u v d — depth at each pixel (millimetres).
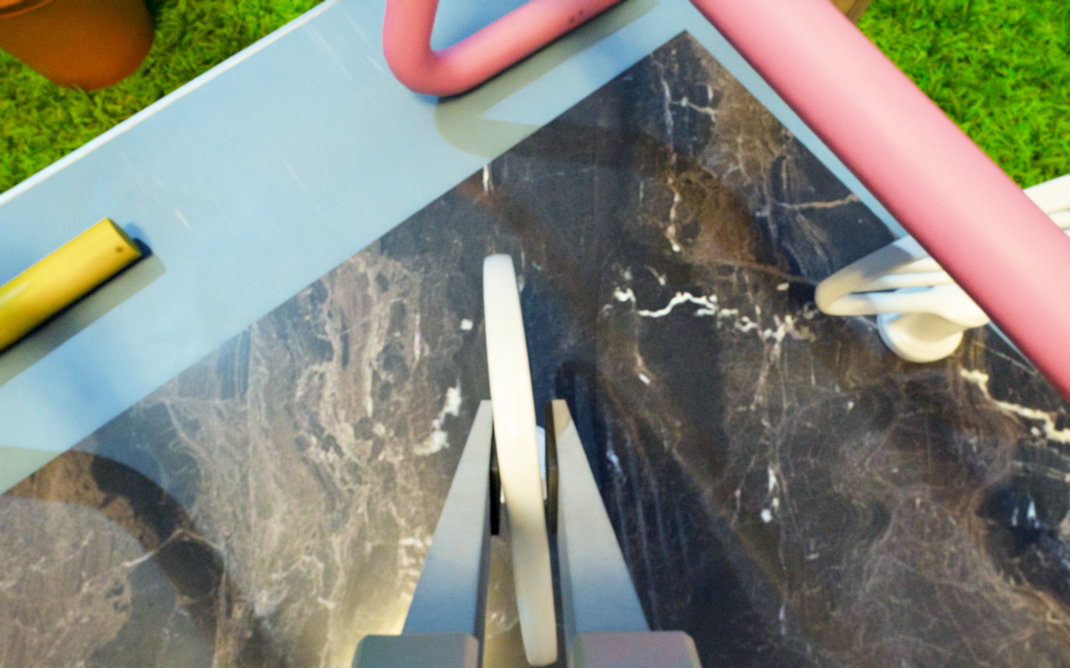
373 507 286
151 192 334
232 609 275
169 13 1121
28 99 1075
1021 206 140
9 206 332
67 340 312
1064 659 267
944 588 275
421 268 317
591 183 329
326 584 277
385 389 300
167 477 290
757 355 304
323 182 335
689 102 342
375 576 278
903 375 301
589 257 318
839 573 277
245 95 350
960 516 283
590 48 356
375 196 332
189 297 318
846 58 151
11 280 301
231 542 282
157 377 307
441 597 105
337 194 333
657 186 328
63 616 274
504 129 343
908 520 283
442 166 337
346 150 340
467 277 316
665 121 339
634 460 291
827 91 153
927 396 298
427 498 287
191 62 1093
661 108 341
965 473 288
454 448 293
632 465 290
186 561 280
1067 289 135
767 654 268
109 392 305
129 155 340
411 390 300
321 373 303
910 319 287
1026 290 138
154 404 299
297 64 355
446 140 341
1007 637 270
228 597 276
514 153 334
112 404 303
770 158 332
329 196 333
